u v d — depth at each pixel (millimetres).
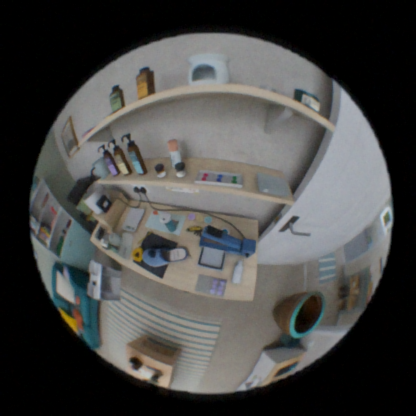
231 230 673
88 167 553
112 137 352
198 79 134
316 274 1033
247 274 521
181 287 483
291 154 333
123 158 333
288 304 650
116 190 782
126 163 359
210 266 503
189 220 713
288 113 135
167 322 810
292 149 315
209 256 540
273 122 206
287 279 1087
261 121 272
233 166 408
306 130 227
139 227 677
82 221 1068
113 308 746
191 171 387
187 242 629
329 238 489
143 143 409
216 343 662
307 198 314
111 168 371
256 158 400
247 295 455
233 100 232
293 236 550
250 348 564
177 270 535
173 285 486
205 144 396
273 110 188
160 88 194
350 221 302
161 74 137
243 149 382
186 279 509
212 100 243
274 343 540
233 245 509
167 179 364
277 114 171
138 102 133
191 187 357
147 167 424
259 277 1150
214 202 685
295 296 684
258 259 1069
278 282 1083
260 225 794
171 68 120
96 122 240
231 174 366
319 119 93
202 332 763
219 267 507
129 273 1122
